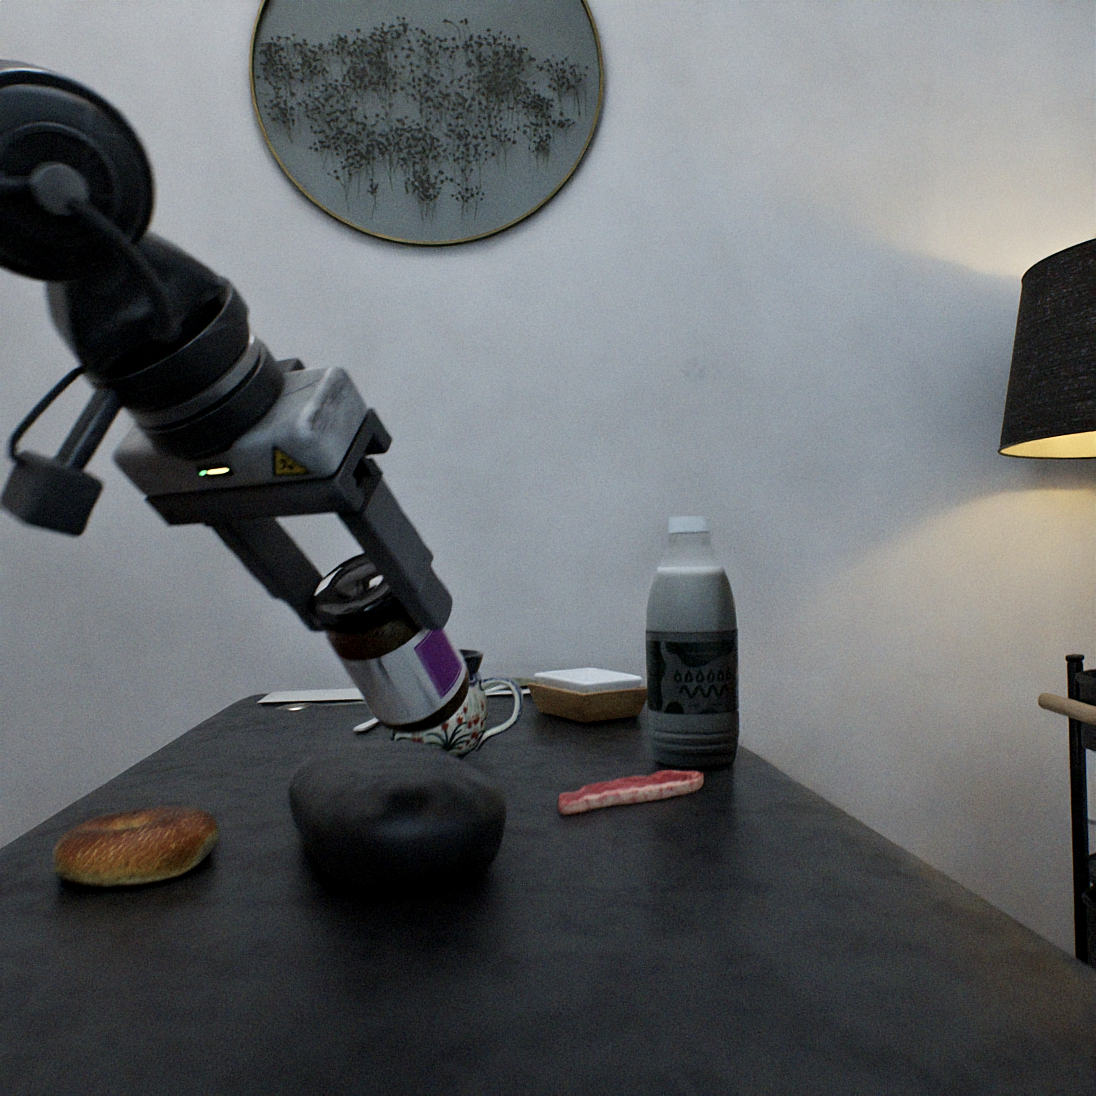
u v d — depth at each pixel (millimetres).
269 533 465
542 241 1567
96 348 331
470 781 532
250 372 372
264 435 369
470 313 1557
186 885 525
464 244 1559
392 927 459
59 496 328
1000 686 1593
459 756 823
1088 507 1610
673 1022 359
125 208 311
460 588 1545
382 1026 361
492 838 519
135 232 322
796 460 1582
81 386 1518
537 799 699
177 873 535
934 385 1599
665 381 1573
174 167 1535
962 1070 325
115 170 304
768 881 515
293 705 1175
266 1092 318
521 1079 323
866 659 1581
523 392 1559
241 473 388
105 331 330
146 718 1511
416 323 1551
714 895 494
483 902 491
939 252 1606
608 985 392
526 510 1554
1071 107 1625
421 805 498
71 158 294
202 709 1516
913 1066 328
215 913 482
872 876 526
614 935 444
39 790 1499
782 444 1582
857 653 1581
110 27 1534
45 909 494
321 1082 323
